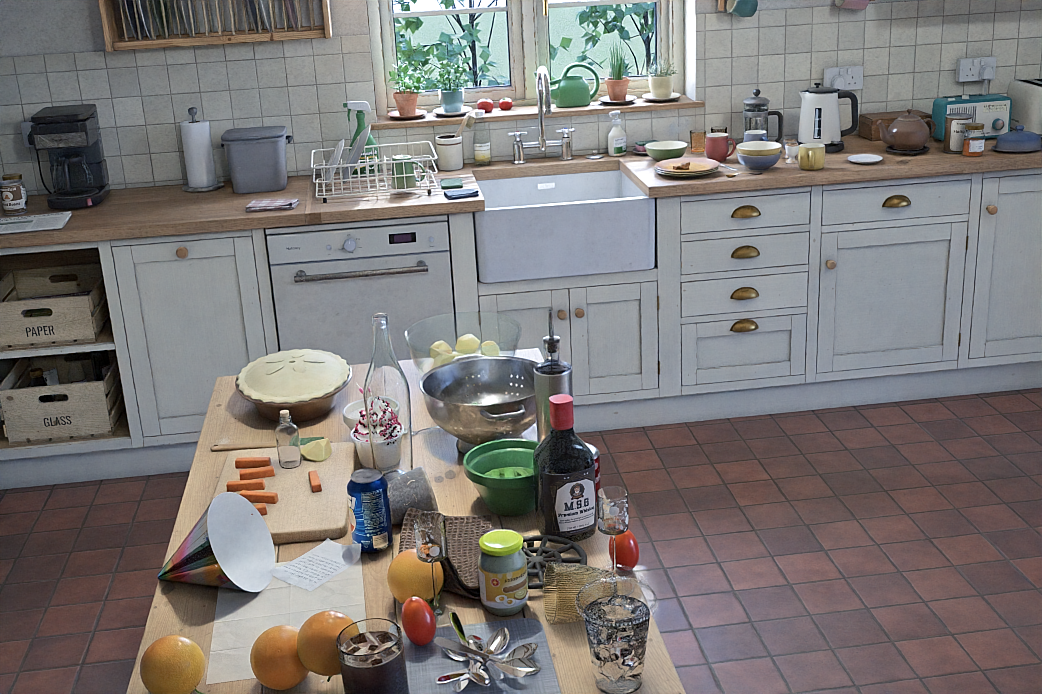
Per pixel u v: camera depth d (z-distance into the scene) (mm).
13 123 4366
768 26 4604
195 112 4335
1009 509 3786
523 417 2141
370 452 2142
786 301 4361
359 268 4107
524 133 4552
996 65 4771
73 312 4081
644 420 4499
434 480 2119
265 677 1535
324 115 4499
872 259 4360
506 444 2057
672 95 4740
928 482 3981
